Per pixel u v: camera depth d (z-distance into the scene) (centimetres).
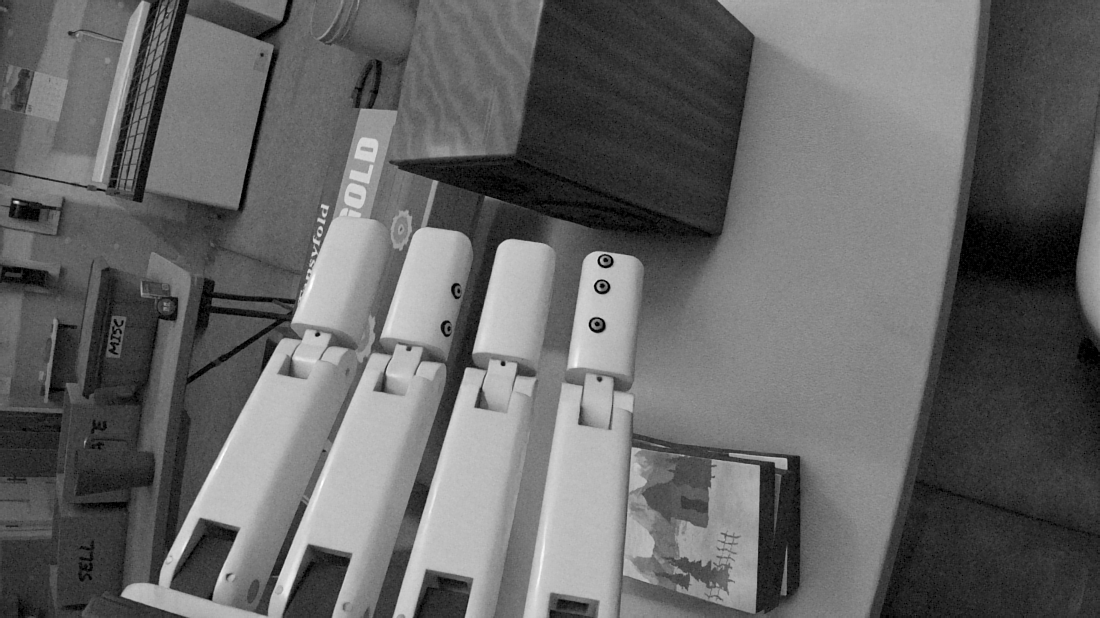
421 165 45.6
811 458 46.4
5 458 515.5
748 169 54.0
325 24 251.8
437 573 9.4
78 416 198.5
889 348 43.5
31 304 359.0
